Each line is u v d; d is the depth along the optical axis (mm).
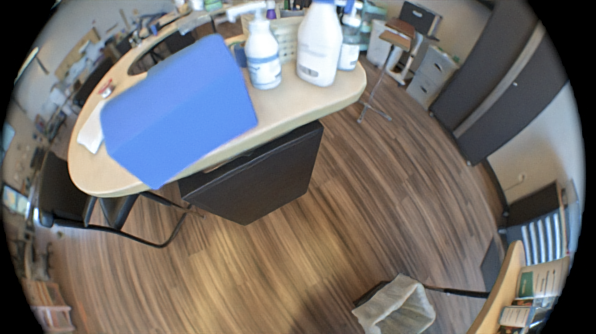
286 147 379
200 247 827
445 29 732
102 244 736
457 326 480
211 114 175
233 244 844
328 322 666
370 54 1547
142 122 125
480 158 859
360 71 306
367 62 1609
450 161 1070
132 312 556
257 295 734
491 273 591
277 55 223
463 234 809
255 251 833
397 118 1228
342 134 1135
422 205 923
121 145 117
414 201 936
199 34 2265
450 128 1087
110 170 209
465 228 826
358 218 904
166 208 911
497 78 405
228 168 342
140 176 162
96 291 521
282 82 280
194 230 865
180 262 780
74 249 616
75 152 241
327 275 781
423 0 676
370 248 832
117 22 1672
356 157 1062
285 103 256
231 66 146
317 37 189
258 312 692
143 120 125
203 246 830
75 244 646
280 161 422
